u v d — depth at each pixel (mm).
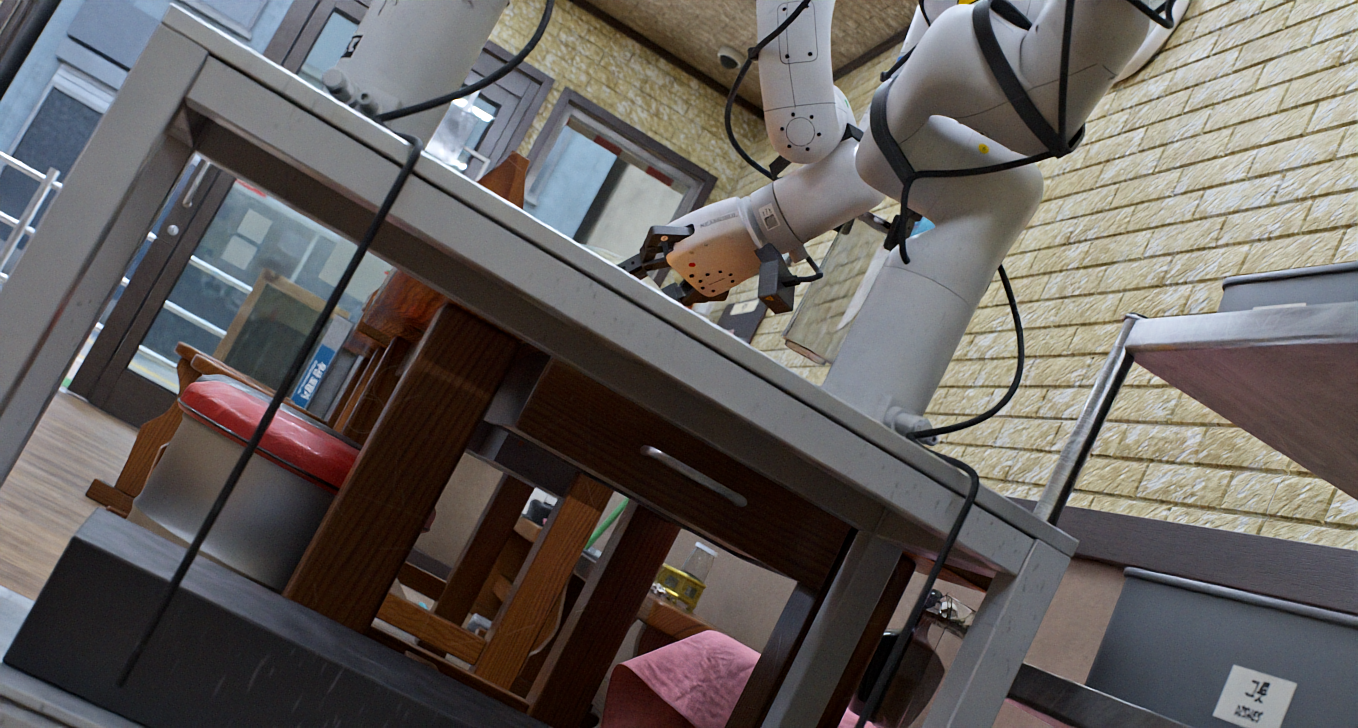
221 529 1598
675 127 6649
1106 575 2276
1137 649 1243
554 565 3147
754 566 3782
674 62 6625
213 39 1000
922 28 1574
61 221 973
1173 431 2312
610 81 6571
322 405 6086
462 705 1198
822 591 1593
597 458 1463
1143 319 1403
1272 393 1308
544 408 1450
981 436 2942
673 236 1574
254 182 1285
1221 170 2600
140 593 1050
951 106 1260
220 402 1628
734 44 6134
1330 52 2463
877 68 5315
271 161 1288
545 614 3141
